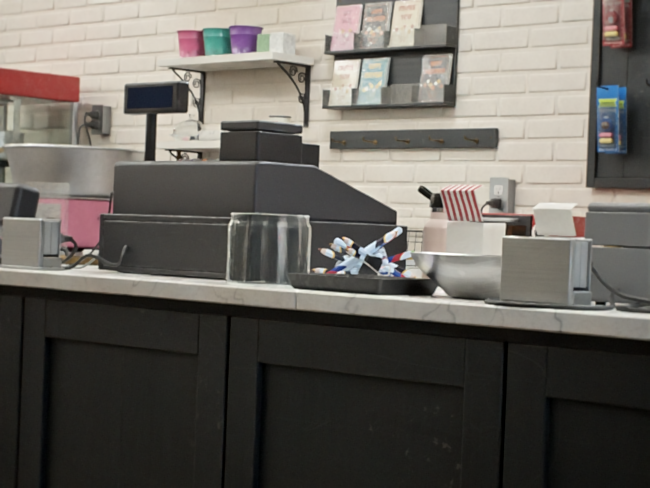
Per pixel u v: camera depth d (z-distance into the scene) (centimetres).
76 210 556.7
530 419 216.9
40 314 292.8
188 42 562.9
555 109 473.1
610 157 456.5
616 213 230.0
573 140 468.5
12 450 297.8
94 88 622.4
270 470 253.0
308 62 538.5
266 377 254.1
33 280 289.5
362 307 234.4
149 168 295.5
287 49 533.1
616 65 455.8
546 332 217.1
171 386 269.6
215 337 260.4
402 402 234.5
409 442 233.4
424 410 231.6
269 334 251.8
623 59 454.3
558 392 213.9
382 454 236.9
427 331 231.5
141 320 273.2
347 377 242.1
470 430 223.9
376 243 271.3
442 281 236.3
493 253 278.7
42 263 294.0
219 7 574.1
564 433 214.8
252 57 532.5
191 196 287.4
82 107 627.6
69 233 554.8
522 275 218.0
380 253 266.8
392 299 230.5
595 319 206.6
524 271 217.8
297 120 546.5
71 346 288.6
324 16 538.8
